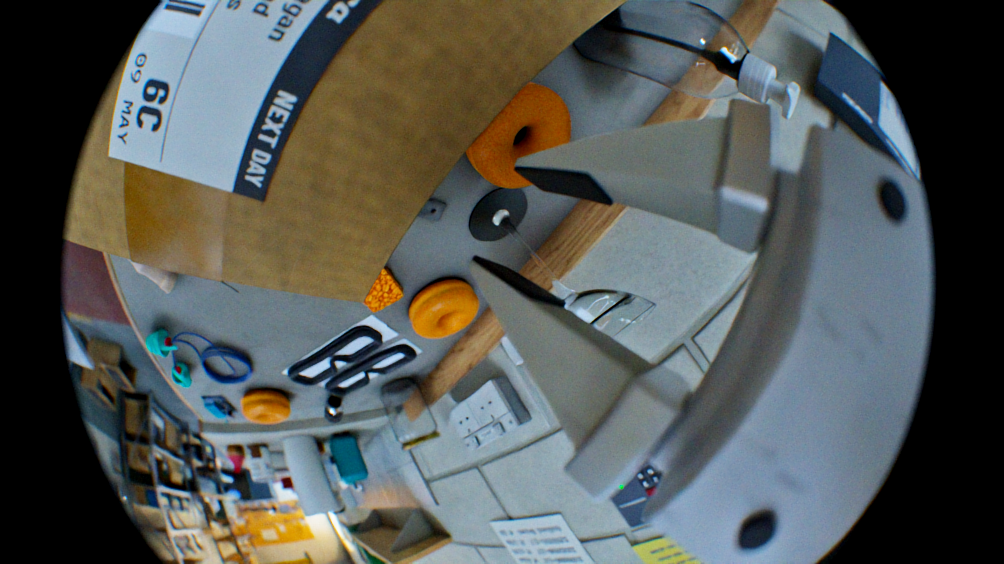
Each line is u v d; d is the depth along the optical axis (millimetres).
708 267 222
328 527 3364
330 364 294
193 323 125
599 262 317
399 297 266
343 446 533
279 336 218
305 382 289
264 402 239
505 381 386
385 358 351
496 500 384
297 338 238
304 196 60
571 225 330
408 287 284
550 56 62
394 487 668
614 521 235
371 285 104
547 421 343
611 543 223
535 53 60
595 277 320
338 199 68
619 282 297
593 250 324
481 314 430
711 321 216
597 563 222
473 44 51
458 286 298
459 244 275
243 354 196
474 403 389
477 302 319
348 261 88
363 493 960
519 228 307
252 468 305
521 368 388
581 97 195
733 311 197
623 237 297
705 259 225
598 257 319
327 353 271
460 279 325
